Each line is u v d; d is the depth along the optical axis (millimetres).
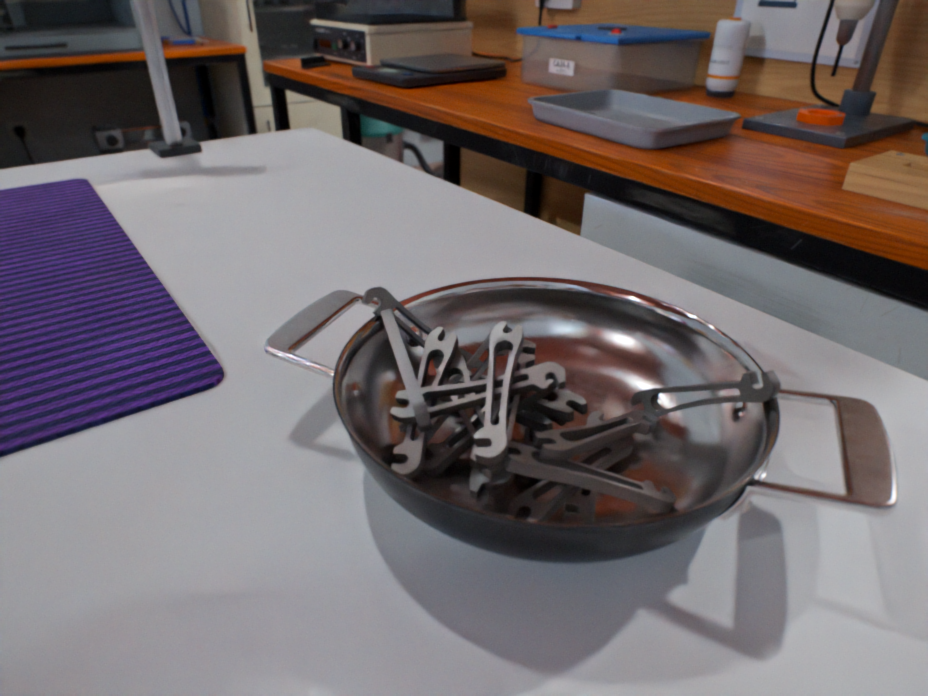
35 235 606
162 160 860
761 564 276
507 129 844
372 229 631
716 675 232
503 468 295
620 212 756
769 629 248
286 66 1366
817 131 768
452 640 244
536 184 1591
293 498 310
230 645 242
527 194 1611
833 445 346
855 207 560
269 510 303
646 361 391
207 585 265
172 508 303
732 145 759
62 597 259
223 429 356
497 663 236
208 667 234
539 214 1657
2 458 333
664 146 736
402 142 3053
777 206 576
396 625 250
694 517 244
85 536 288
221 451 340
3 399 373
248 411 371
